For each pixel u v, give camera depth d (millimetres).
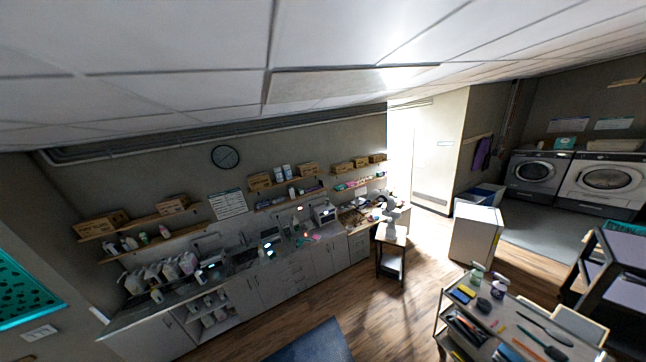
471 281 1300
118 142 1502
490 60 1165
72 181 1454
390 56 732
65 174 1425
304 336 1799
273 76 686
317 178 2472
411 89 1823
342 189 2520
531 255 2239
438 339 1499
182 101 830
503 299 1172
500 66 1452
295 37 469
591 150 2591
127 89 594
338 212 2537
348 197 2834
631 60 2414
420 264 2410
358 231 2323
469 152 2937
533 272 2023
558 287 1824
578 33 918
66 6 269
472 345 1191
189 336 1747
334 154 2474
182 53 447
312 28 443
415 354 1517
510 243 2479
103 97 623
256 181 1915
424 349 1538
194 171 1806
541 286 1863
